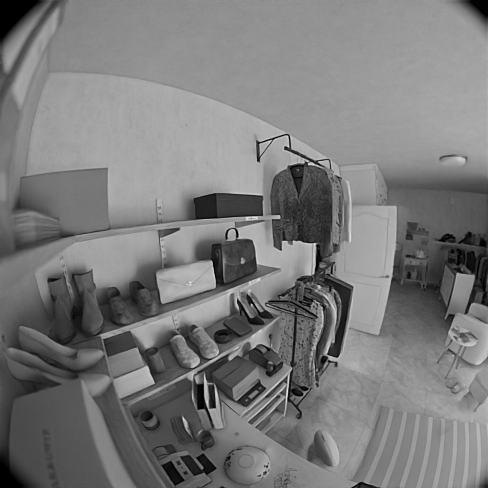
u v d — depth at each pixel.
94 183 0.417
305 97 0.931
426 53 0.287
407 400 1.203
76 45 0.211
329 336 1.412
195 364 0.757
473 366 1.116
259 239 1.414
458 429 0.551
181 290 0.754
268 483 0.428
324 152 2.060
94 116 0.506
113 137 0.604
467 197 2.725
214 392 0.892
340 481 0.376
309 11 0.287
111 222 0.678
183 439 0.635
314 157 1.985
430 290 3.574
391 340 2.268
